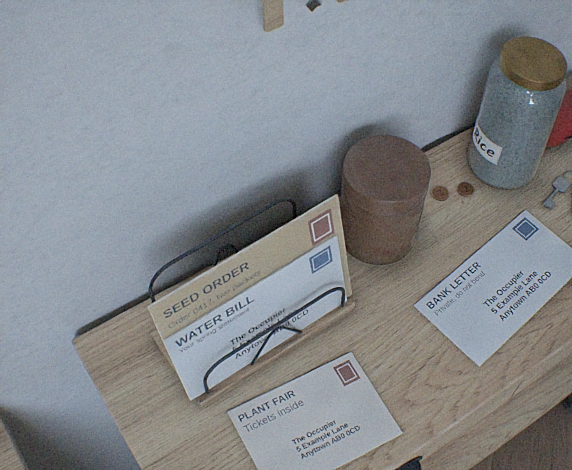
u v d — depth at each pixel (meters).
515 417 1.442
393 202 0.827
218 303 0.775
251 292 0.790
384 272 0.934
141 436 0.821
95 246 0.815
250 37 0.711
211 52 0.697
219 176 0.850
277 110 0.820
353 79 0.855
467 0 0.860
